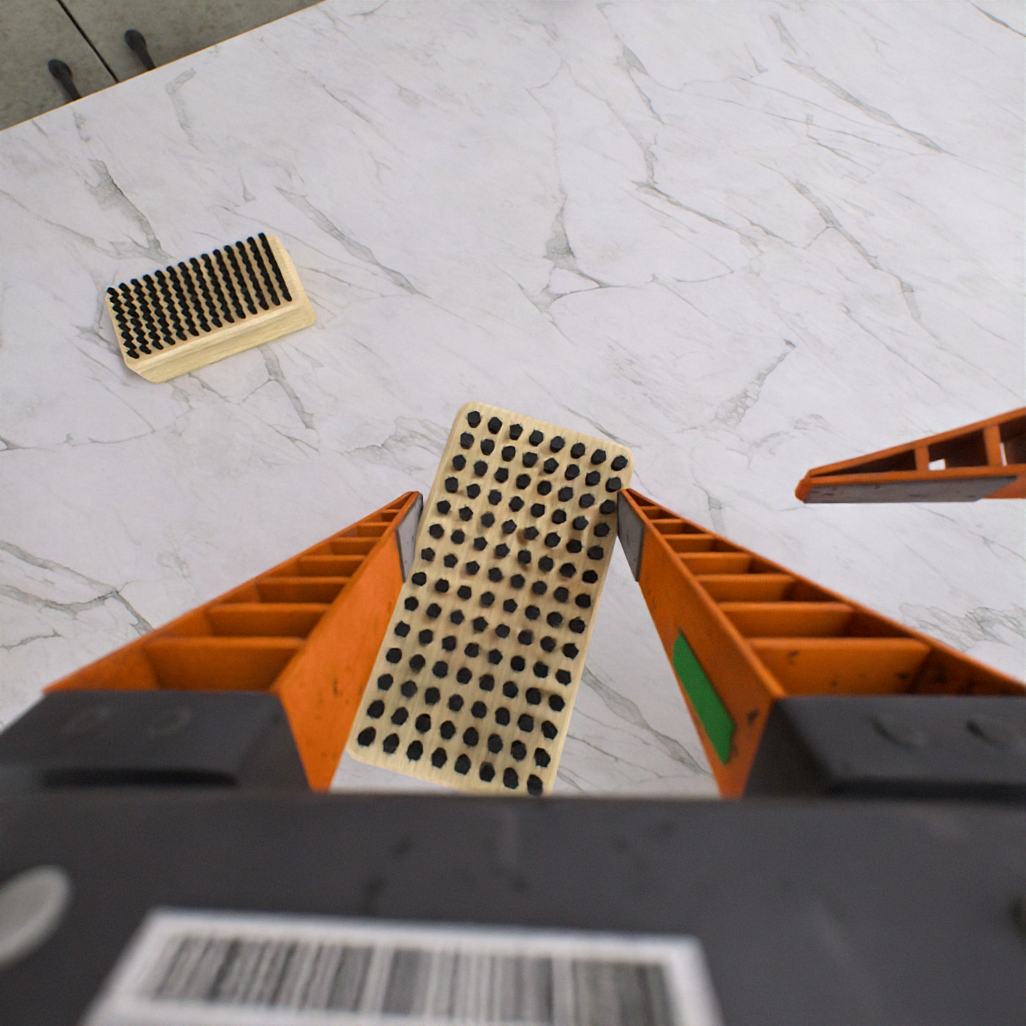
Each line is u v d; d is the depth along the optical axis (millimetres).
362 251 336
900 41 374
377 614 109
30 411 311
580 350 318
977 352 316
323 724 78
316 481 300
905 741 54
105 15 509
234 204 345
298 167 351
